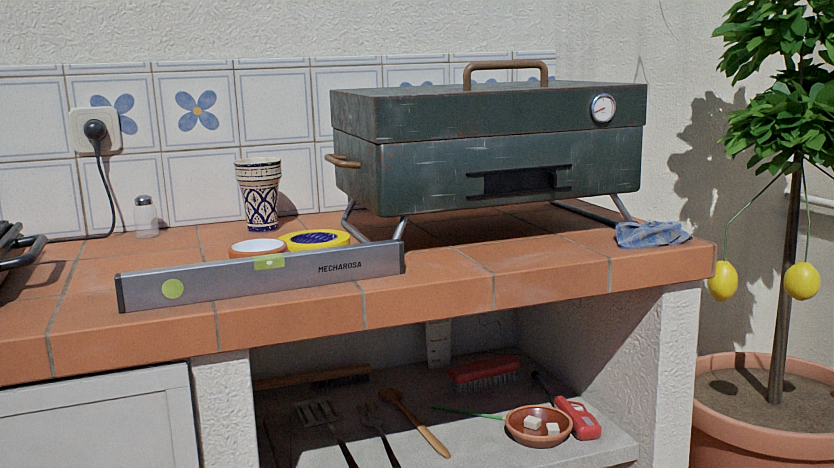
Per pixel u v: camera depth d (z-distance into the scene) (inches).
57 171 52.70
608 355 54.50
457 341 67.68
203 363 38.29
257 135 56.82
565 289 43.87
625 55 66.79
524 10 62.53
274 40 56.25
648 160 70.21
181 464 38.27
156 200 55.41
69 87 51.74
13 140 51.32
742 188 74.82
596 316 55.51
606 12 65.16
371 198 44.96
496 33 62.15
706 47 69.51
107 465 37.09
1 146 51.15
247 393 39.47
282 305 38.19
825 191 73.55
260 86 56.07
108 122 52.76
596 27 65.17
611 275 44.76
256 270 39.25
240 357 38.88
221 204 57.10
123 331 35.78
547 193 47.15
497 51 62.55
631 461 53.09
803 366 71.77
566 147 46.86
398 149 43.12
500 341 69.25
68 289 41.48
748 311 78.91
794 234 62.31
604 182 48.41
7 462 35.43
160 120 54.23
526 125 45.56
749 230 76.39
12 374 34.52
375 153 43.05
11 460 35.47
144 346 36.29
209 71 54.60
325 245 45.86
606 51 66.04
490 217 56.51
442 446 51.42
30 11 50.45
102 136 52.03
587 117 46.87
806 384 69.88
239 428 39.77
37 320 36.56
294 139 57.85
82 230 54.15
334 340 63.55
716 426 61.88
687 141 71.23
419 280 41.22
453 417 56.18
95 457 36.80
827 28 53.50
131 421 36.99
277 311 38.17
